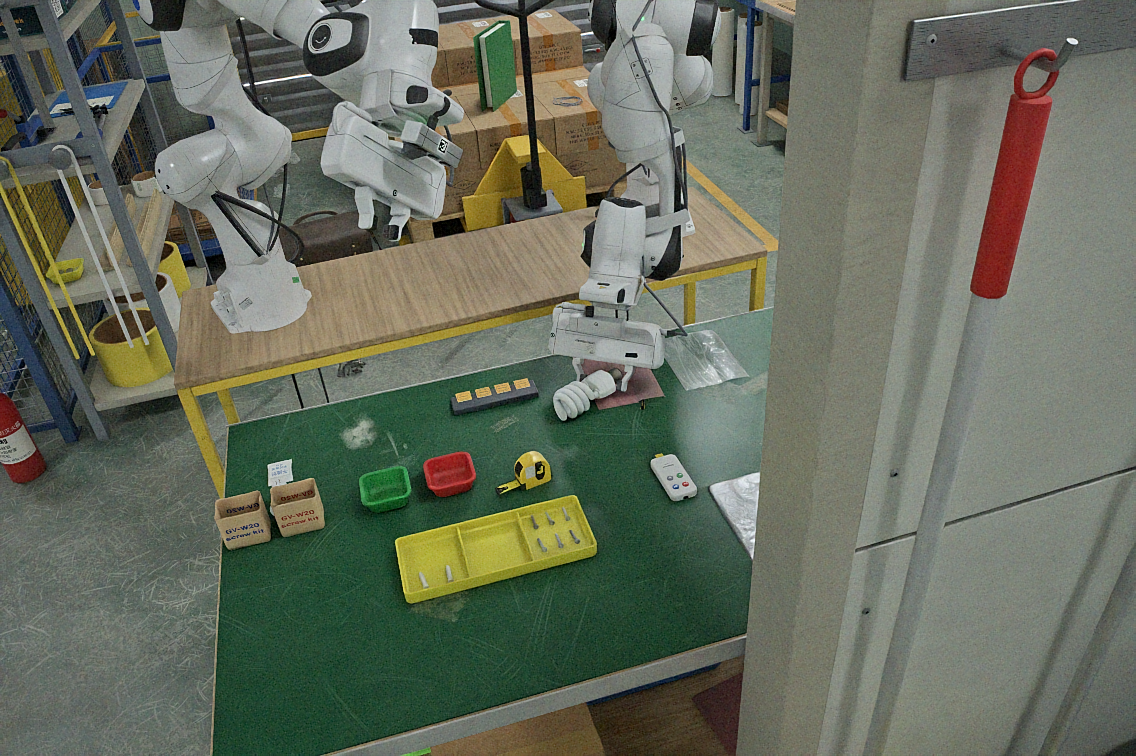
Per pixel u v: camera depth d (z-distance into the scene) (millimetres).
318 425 1503
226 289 1711
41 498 2586
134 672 2042
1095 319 782
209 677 2019
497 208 3717
